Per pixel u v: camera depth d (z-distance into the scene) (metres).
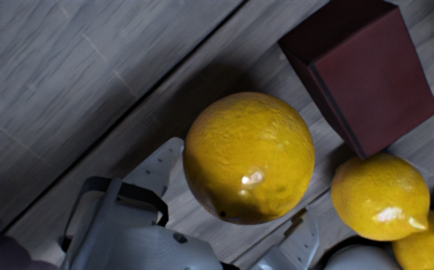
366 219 0.225
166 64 0.212
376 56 0.178
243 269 0.319
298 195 0.148
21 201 0.240
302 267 0.134
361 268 0.293
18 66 0.197
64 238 0.124
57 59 0.199
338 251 0.329
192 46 0.209
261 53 0.219
